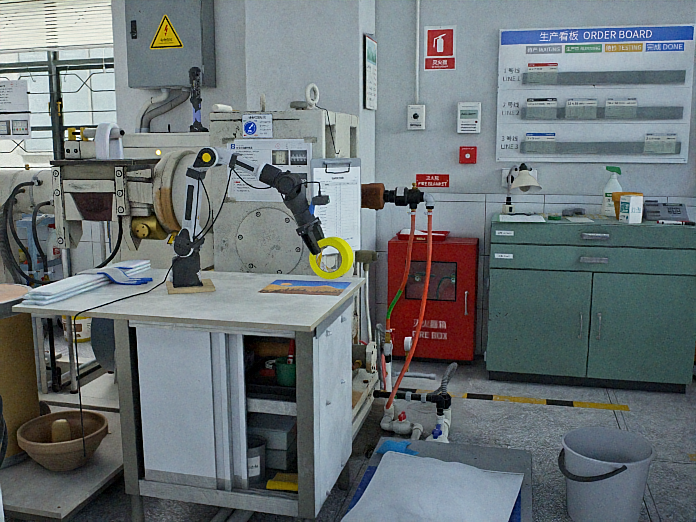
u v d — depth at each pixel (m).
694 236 3.073
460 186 3.751
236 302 1.985
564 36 3.482
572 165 3.592
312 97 3.483
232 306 1.936
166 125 4.113
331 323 2.016
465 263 3.556
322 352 1.949
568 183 3.611
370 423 2.931
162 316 1.828
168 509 2.236
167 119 4.105
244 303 1.972
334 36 3.405
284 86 3.509
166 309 1.903
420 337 3.679
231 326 1.783
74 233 2.834
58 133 4.452
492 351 3.384
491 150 3.680
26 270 4.079
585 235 3.164
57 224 2.770
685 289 3.119
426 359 3.744
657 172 3.496
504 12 3.549
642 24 3.399
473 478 1.954
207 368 1.951
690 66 3.363
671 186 3.490
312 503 1.935
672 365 3.187
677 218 3.264
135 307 1.927
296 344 1.866
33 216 2.725
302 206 2.041
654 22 3.384
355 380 2.931
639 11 3.393
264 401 1.965
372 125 3.741
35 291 1.980
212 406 1.967
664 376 3.204
